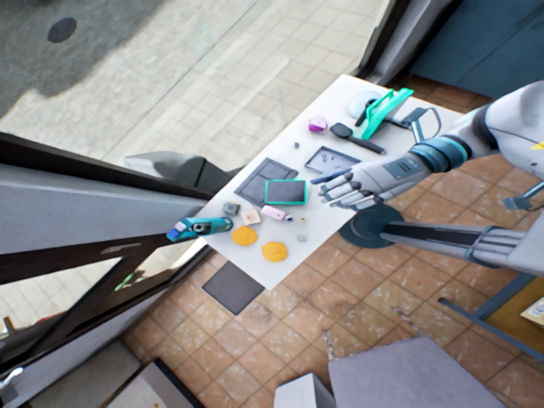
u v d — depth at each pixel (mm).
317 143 607
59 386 1185
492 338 1101
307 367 1282
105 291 677
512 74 1010
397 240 978
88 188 331
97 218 370
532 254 315
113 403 1126
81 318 712
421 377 752
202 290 1532
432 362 792
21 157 266
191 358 1462
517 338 904
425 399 678
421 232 840
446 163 185
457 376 709
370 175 207
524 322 908
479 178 1243
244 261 596
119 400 1152
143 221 496
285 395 1174
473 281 1162
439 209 1263
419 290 1215
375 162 215
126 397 1181
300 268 1395
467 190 1246
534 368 1043
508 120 152
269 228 596
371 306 1258
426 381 732
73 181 324
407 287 1231
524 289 927
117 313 1015
